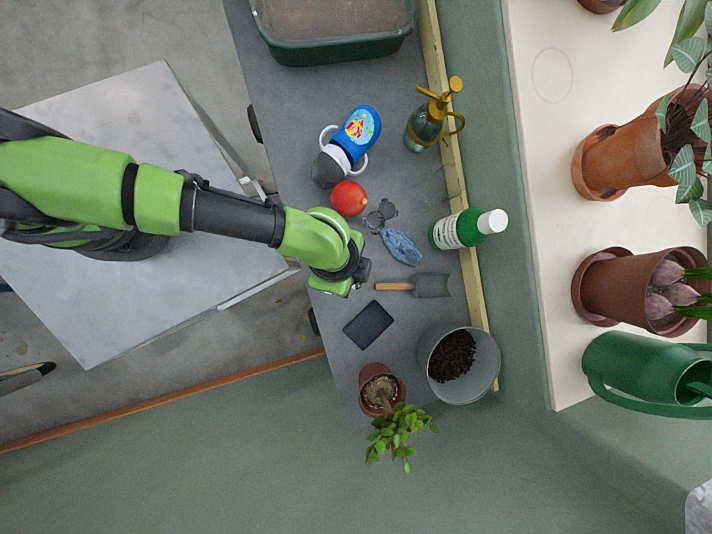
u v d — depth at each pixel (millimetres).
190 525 492
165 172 158
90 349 504
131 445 840
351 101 488
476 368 574
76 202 138
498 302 532
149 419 1002
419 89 387
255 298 1251
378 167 515
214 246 532
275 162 470
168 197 155
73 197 136
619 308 368
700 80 439
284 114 464
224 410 927
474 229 404
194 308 538
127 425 996
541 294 418
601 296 391
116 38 1008
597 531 338
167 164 496
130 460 756
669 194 455
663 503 320
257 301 1255
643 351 385
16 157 127
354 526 418
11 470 865
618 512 352
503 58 371
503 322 534
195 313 540
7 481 803
